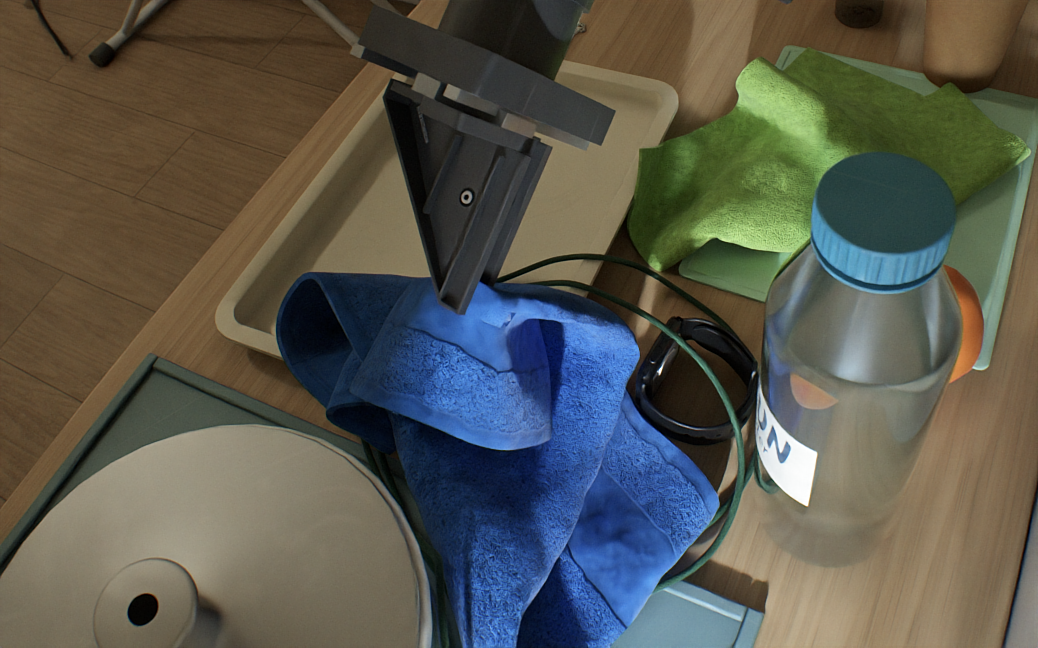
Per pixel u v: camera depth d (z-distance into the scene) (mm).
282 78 2054
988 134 620
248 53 2119
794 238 579
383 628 362
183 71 2099
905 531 475
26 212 1863
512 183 407
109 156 1945
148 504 404
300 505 399
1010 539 466
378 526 388
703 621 454
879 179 320
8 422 1549
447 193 425
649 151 608
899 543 471
